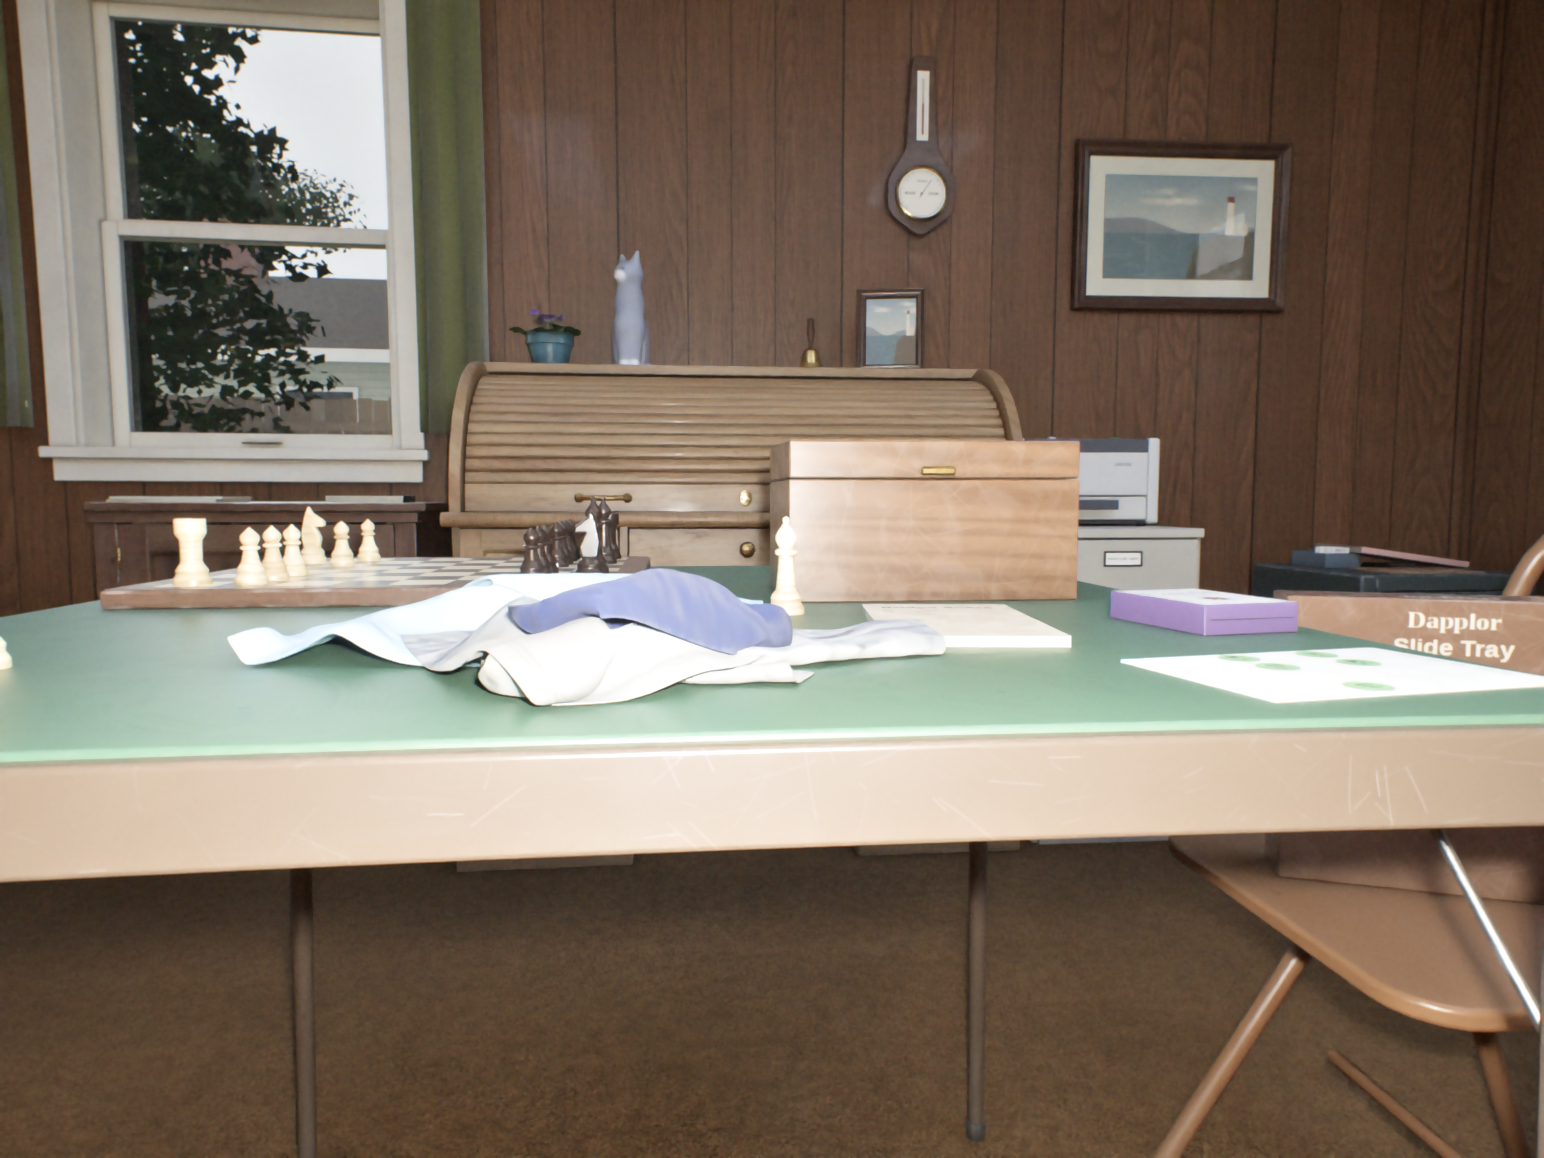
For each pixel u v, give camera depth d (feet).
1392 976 2.323
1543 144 8.937
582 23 8.624
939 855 7.229
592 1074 4.508
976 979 4.001
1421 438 9.715
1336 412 9.606
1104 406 9.365
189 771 1.045
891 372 8.094
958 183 9.063
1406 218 9.527
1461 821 1.201
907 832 1.131
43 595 8.531
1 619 2.179
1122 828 1.158
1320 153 9.392
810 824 1.119
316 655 1.678
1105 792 1.152
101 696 1.340
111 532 6.721
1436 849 2.797
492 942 5.832
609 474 6.867
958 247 9.108
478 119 8.383
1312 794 1.179
